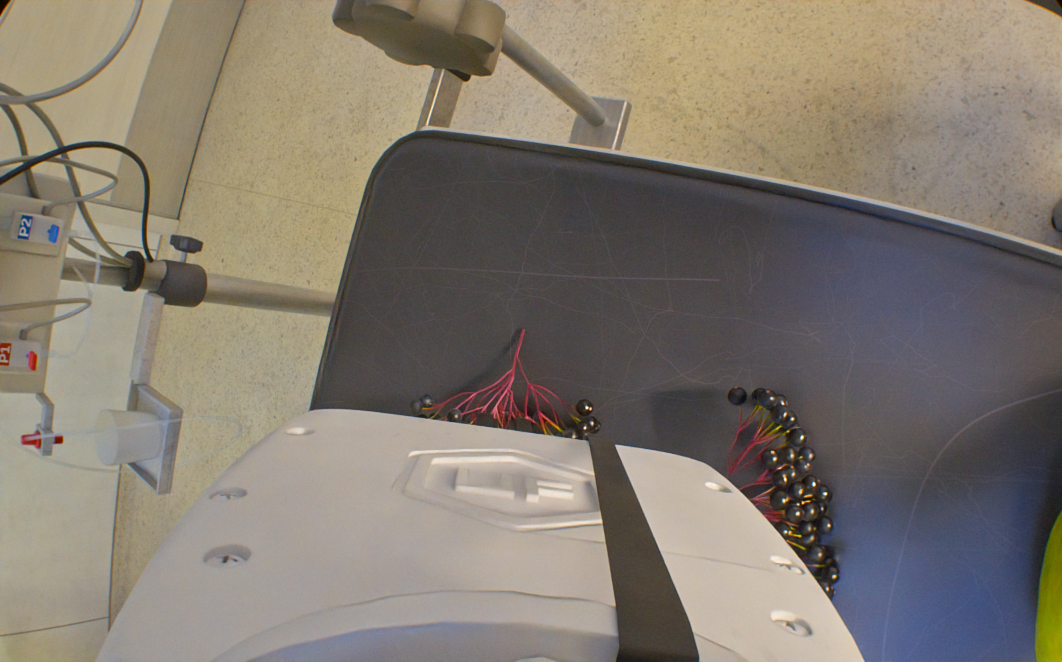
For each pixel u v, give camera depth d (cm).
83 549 197.5
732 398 22.9
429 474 10.7
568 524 9.1
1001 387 20.4
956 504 20.9
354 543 7.5
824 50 104.8
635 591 5.2
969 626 20.1
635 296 27.7
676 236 27.0
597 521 9.4
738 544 9.5
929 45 95.2
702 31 116.4
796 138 107.2
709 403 25.8
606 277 28.4
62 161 44.0
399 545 7.6
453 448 12.2
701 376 26.0
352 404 35.5
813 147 105.7
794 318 24.4
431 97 44.2
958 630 20.3
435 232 33.4
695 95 116.8
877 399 22.6
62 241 53.4
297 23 177.4
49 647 188.3
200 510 8.1
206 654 5.1
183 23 178.0
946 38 93.6
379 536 7.8
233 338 180.8
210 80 194.0
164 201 194.6
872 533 22.3
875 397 22.6
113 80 165.5
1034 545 19.2
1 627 168.8
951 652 20.3
